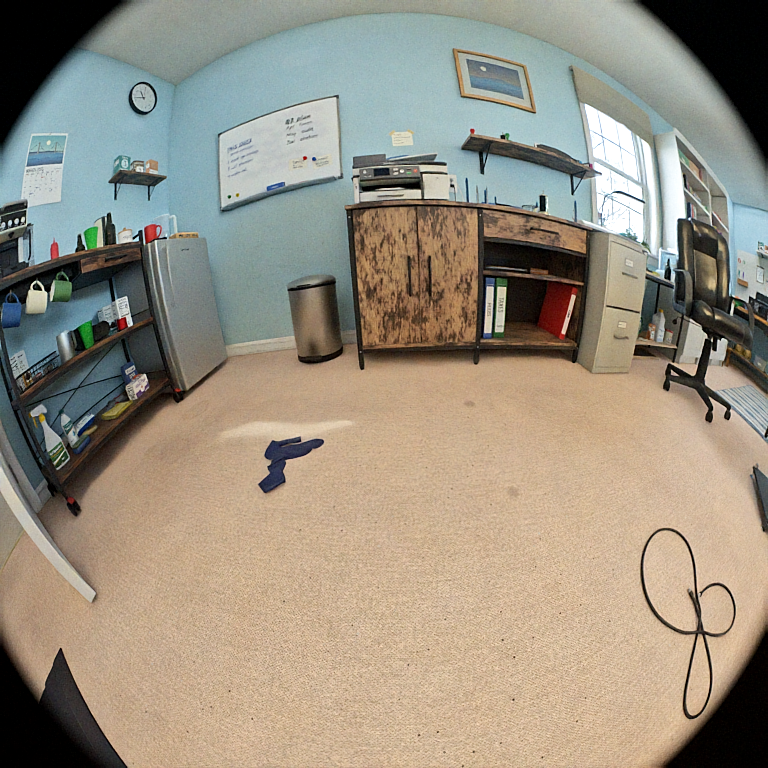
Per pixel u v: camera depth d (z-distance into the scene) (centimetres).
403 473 67.5
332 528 53.6
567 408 85.4
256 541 49.8
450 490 60.8
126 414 78.0
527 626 29.6
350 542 50.4
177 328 107.4
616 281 86.4
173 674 19.1
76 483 53.7
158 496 58.1
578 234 91.1
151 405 114.8
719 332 42.7
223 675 22.9
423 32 65.7
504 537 47.0
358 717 20.5
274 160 115.1
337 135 109.4
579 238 91.9
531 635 27.9
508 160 110.9
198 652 25.1
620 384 97.3
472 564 43.1
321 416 94.8
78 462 48.0
